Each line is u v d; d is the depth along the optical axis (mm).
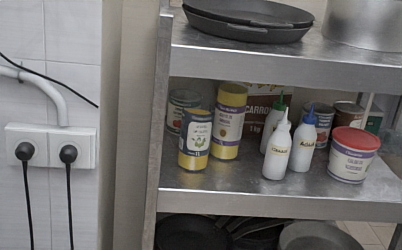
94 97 927
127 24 1361
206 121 1107
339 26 1122
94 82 913
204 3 1227
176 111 1323
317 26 1306
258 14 1260
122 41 1382
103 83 969
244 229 1390
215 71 956
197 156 1144
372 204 1148
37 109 928
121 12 1315
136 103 1475
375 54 1065
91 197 1032
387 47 1095
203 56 940
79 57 888
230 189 1110
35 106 925
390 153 3918
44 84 882
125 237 1711
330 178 1222
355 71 983
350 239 1462
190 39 981
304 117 1183
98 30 868
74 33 866
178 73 951
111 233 1589
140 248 1740
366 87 1002
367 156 1169
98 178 1013
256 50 963
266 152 1167
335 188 1176
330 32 1152
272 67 963
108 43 1012
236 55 945
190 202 1098
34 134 911
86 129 940
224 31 1007
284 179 1187
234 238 1380
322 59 967
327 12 1167
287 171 1229
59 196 1024
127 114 1490
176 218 1425
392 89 1010
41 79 879
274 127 1253
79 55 886
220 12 1217
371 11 1063
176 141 1313
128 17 1352
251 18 1191
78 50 882
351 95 1528
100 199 1092
